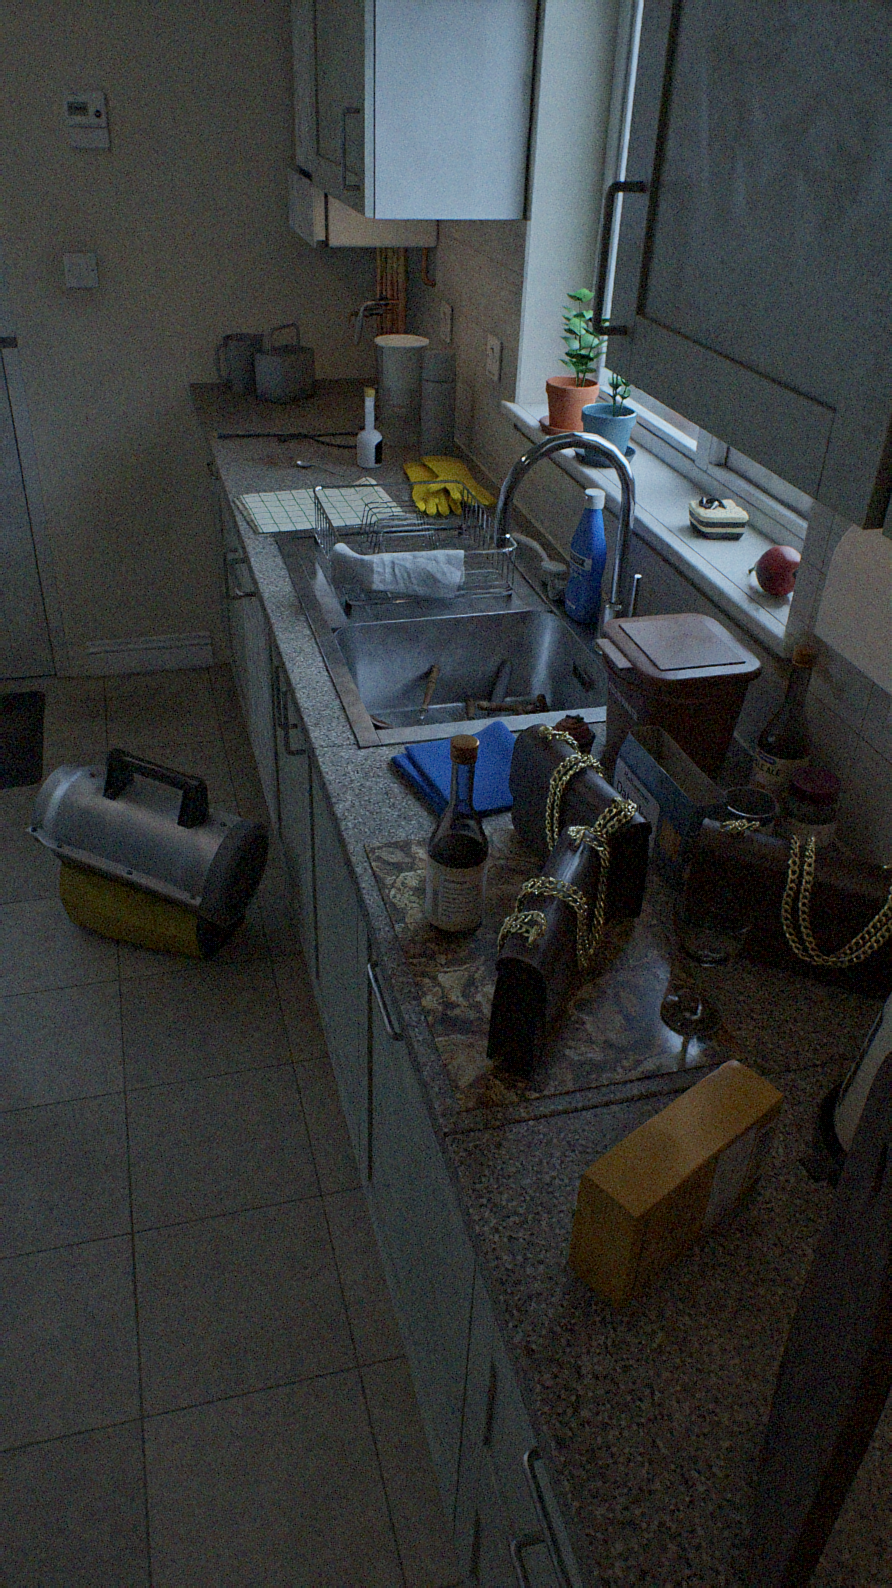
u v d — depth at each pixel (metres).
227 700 3.581
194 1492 1.628
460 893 1.232
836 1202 0.720
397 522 2.161
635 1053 1.135
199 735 3.396
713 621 1.583
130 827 2.436
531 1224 0.969
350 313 3.193
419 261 3.041
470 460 2.760
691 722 1.491
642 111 1.063
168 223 3.059
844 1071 1.128
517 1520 1.148
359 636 1.962
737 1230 0.970
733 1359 0.874
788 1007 1.201
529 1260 0.940
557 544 2.296
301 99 2.843
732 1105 0.928
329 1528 1.595
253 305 3.223
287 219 3.128
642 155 1.073
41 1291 1.880
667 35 1.002
